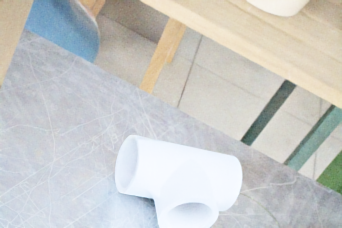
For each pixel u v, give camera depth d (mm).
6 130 417
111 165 432
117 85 483
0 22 350
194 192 392
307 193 489
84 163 424
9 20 362
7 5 344
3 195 386
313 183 498
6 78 445
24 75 453
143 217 415
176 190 395
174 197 393
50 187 402
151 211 421
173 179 400
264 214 458
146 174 398
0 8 336
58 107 446
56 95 453
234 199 421
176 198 391
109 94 474
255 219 452
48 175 407
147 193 408
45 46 479
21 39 474
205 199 392
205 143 480
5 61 402
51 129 432
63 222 390
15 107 432
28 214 384
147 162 397
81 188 411
